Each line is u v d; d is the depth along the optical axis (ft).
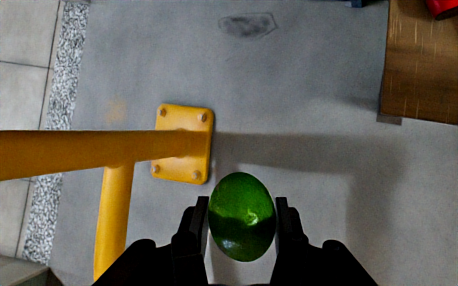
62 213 4.951
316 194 4.110
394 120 3.974
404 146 3.930
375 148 4.004
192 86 4.671
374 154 3.999
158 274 0.558
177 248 0.564
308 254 0.598
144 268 0.537
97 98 5.021
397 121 3.965
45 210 5.026
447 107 1.580
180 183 4.556
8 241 5.118
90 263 4.752
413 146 3.907
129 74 4.934
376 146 4.003
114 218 3.294
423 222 3.800
